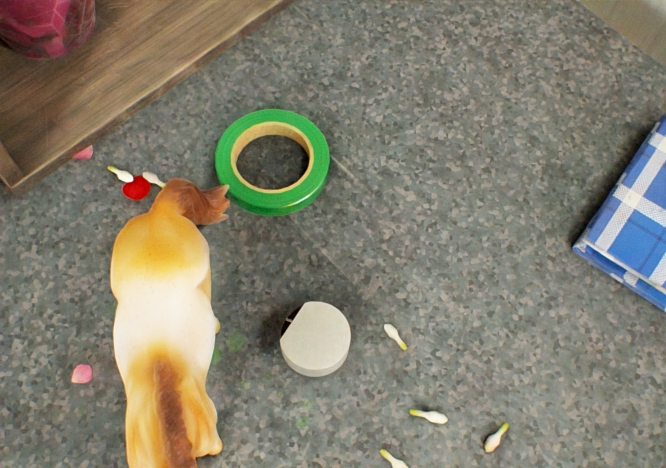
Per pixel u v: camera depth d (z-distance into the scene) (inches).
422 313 19.96
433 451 18.51
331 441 18.54
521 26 23.98
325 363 17.81
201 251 15.39
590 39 23.85
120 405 18.74
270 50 23.30
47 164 20.88
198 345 14.95
